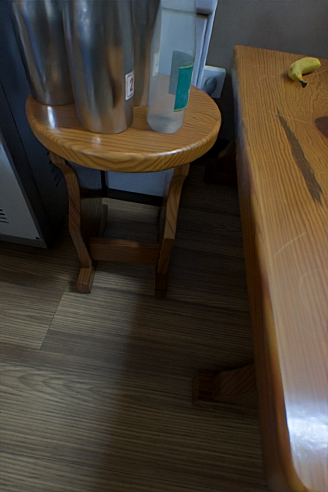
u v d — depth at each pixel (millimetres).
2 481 463
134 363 606
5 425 512
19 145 522
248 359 636
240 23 823
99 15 283
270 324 245
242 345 656
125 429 526
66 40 315
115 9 285
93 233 692
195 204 970
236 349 649
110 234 840
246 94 586
